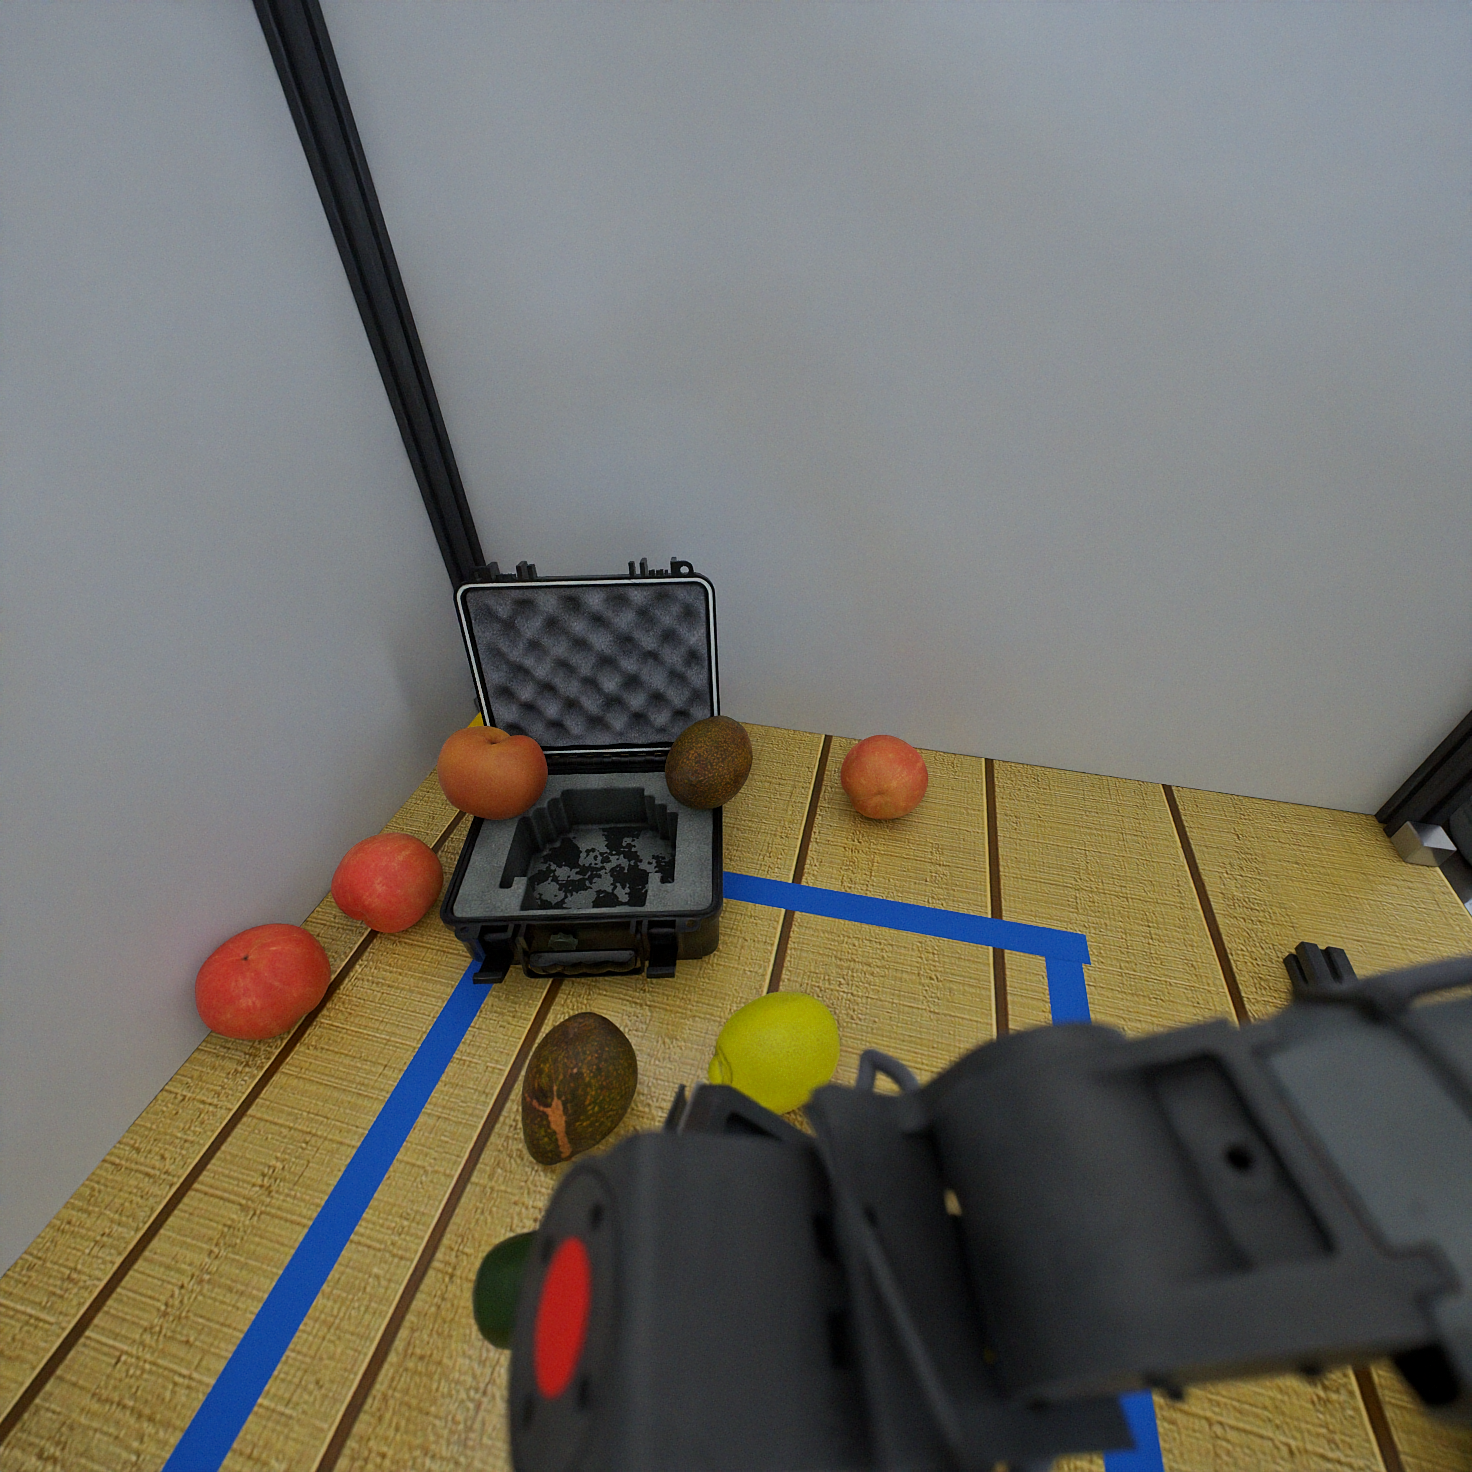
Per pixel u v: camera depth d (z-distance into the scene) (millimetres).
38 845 397
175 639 455
